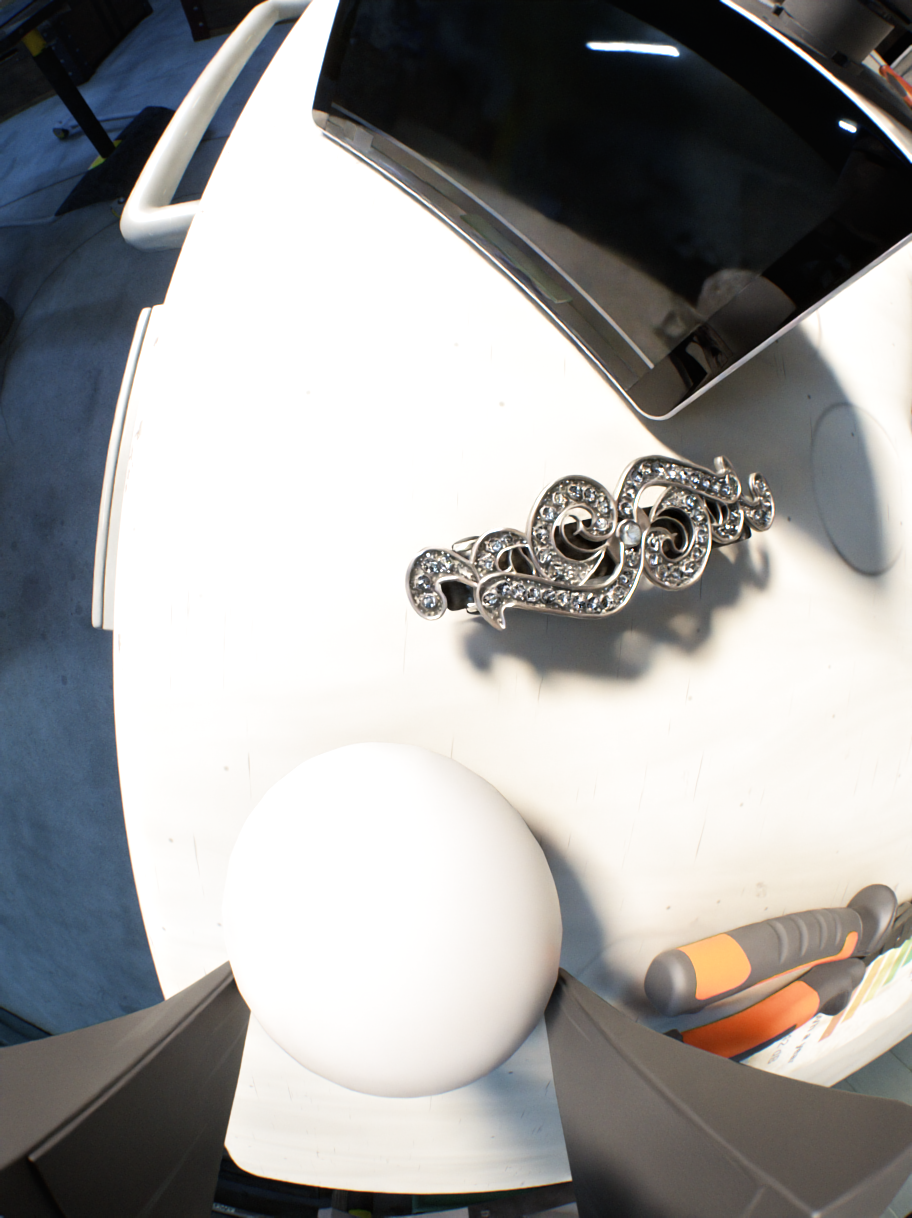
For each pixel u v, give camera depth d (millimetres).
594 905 115
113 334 924
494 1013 53
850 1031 127
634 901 115
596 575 95
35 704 934
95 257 910
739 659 115
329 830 62
